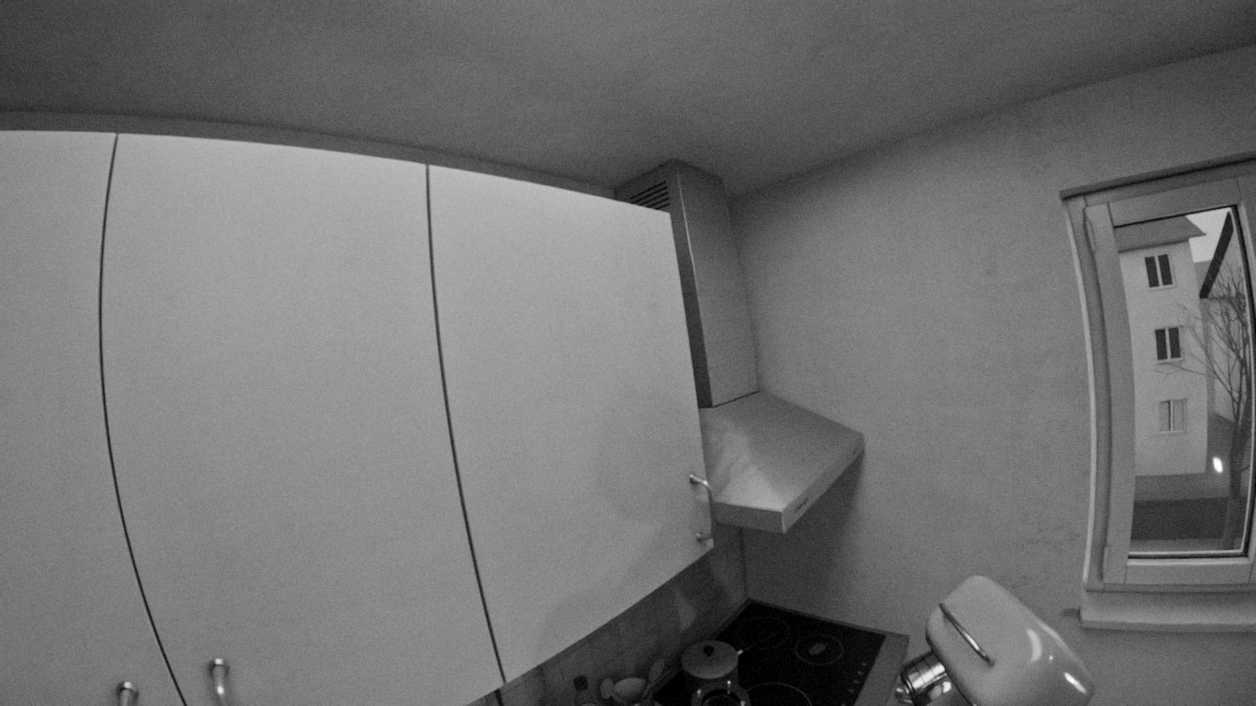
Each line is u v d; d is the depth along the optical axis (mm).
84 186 229
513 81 653
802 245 1259
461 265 516
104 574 212
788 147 1036
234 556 299
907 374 1059
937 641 369
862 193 1107
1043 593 773
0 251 174
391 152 766
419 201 483
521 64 612
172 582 253
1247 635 366
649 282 771
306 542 349
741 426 964
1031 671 251
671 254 830
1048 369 795
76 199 224
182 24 330
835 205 1170
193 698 234
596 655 948
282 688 295
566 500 584
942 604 381
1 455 165
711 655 1031
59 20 225
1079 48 527
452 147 834
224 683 246
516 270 574
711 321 1055
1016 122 786
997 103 779
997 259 869
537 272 599
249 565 306
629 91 733
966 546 935
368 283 432
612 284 703
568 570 568
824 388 1240
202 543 281
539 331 590
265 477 334
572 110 774
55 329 211
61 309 216
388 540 409
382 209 449
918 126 921
